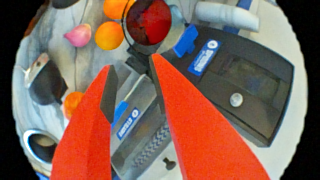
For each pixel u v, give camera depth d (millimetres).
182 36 249
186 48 271
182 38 250
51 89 162
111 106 52
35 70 129
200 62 270
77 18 196
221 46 257
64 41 203
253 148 246
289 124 193
